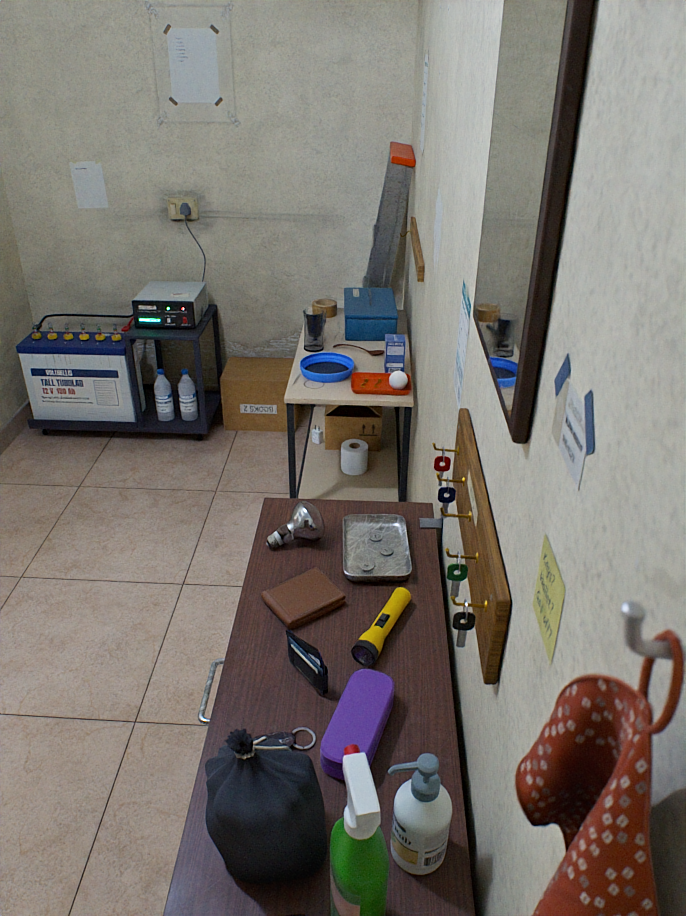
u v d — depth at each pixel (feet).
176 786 6.246
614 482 1.406
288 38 9.705
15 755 6.472
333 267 11.346
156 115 10.279
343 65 9.854
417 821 2.501
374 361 8.080
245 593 3.997
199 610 8.162
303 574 4.040
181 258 11.364
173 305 10.427
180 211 10.806
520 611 2.215
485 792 2.695
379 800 2.925
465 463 3.198
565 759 1.185
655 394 1.214
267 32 9.675
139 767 6.402
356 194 10.753
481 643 2.606
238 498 10.104
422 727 3.240
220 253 11.299
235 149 10.485
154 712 6.929
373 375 7.669
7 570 8.698
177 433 11.680
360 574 4.133
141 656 7.548
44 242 11.307
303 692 3.405
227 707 3.322
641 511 1.261
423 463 6.291
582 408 1.626
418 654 3.622
